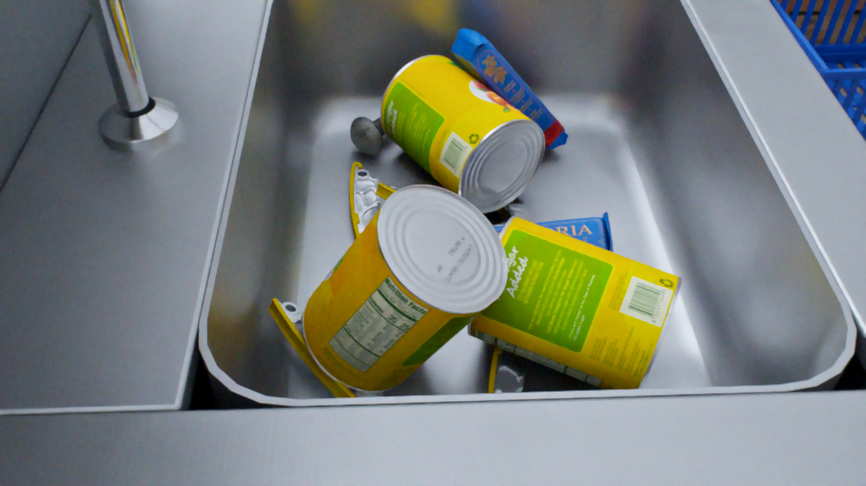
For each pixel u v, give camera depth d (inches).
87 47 20.72
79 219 16.16
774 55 20.86
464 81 23.49
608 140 26.42
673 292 17.70
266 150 21.15
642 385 17.62
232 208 16.78
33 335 14.06
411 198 17.08
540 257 18.07
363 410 13.05
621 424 12.92
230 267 16.46
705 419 13.01
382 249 15.91
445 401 13.24
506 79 23.79
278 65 23.57
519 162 23.36
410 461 12.41
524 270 17.95
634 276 17.92
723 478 12.27
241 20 21.78
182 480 12.13
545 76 26.54
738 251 19.36
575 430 12.83
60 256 15.42
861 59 87.13
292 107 25.55
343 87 26.44
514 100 24.21
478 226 17.60
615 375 17.77
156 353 13.81
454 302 16.18
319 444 12.60
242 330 17.53
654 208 23.70
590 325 17.56
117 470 12.24
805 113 19.05
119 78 17.12
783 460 12.50
